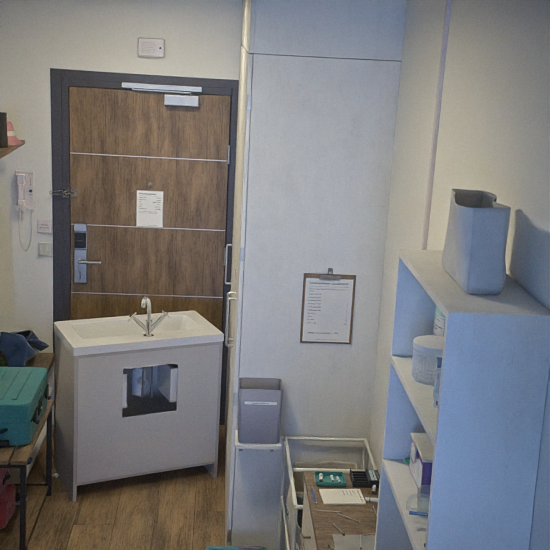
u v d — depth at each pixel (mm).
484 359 2094
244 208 4081
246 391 4112
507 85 2500
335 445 4366
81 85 5571
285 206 4077
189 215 5795
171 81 5594
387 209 4107
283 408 4306
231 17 5536
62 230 5773
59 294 5869
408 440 2765
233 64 5601
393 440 2762
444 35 3168
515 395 2119
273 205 4073
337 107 3987
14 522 4772
